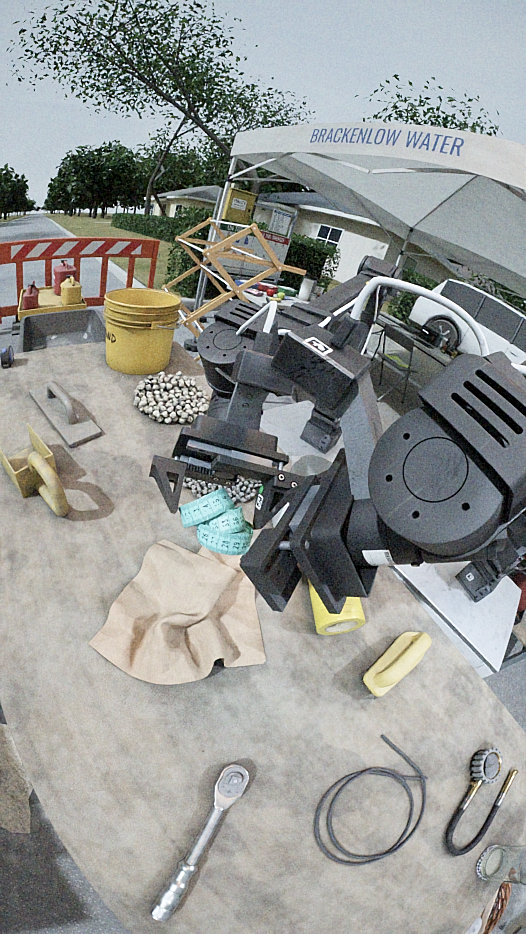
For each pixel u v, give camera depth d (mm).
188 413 808
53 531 496
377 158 1810
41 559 451
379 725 382
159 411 798
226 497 284
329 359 142
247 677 412
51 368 867
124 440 715
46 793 208
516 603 681
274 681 416
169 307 840
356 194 2600
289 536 191
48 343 1653
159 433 765
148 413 789
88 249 2631
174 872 175
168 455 717
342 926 116
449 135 714
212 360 257
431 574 698
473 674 468
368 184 2336
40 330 1677
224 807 250
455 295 5018
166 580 469
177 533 572
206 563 484
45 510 520
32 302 1987
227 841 224
